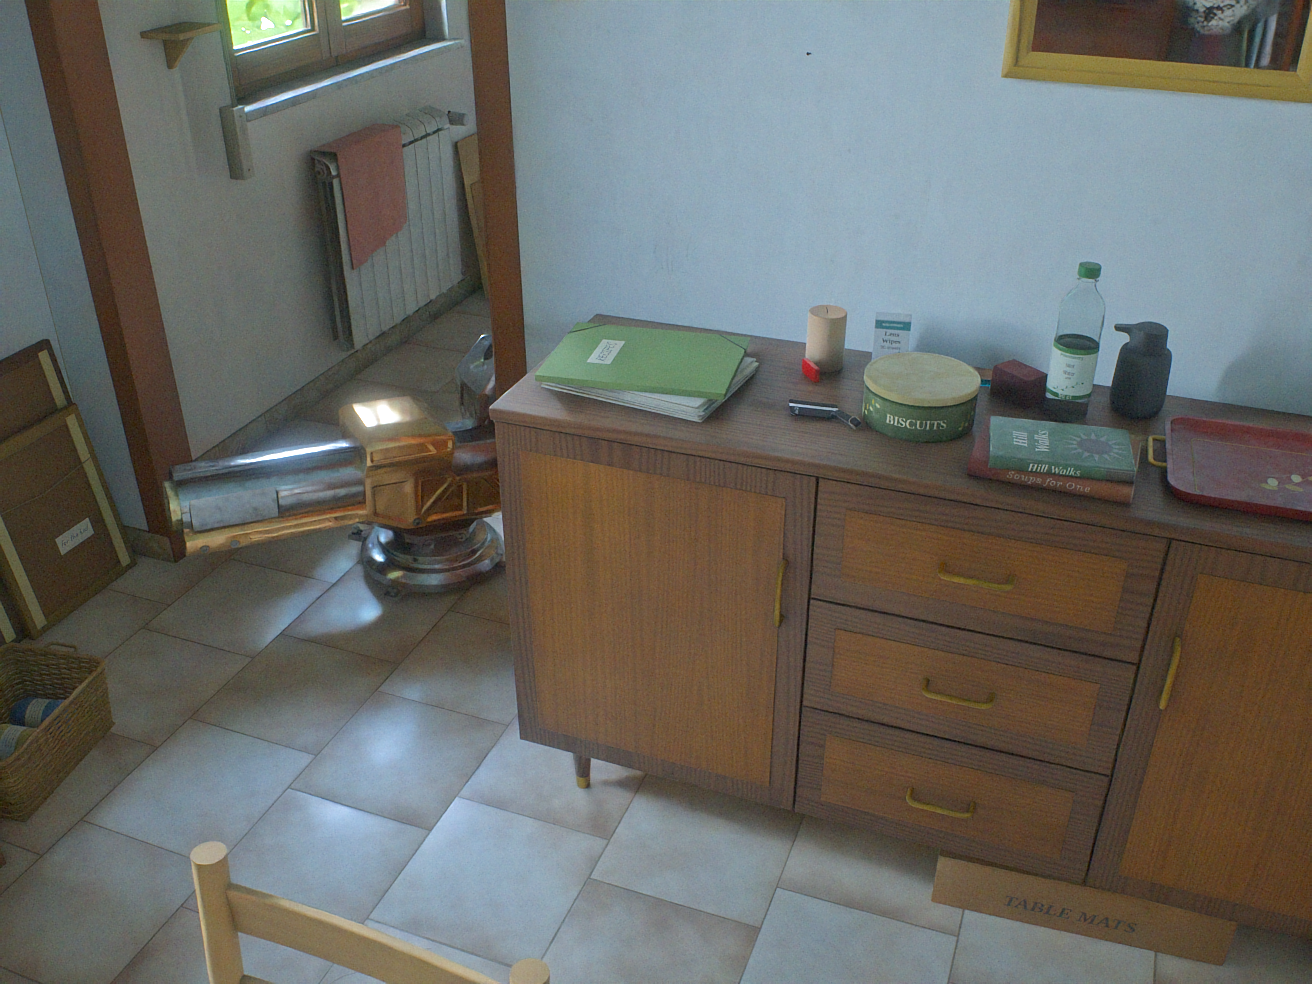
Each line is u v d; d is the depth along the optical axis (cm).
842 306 216.6
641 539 199.6
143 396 293.0
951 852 211.8
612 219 224.7
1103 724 184.7
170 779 245.2
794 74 200.3
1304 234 183.5
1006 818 199.7
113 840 230.5
